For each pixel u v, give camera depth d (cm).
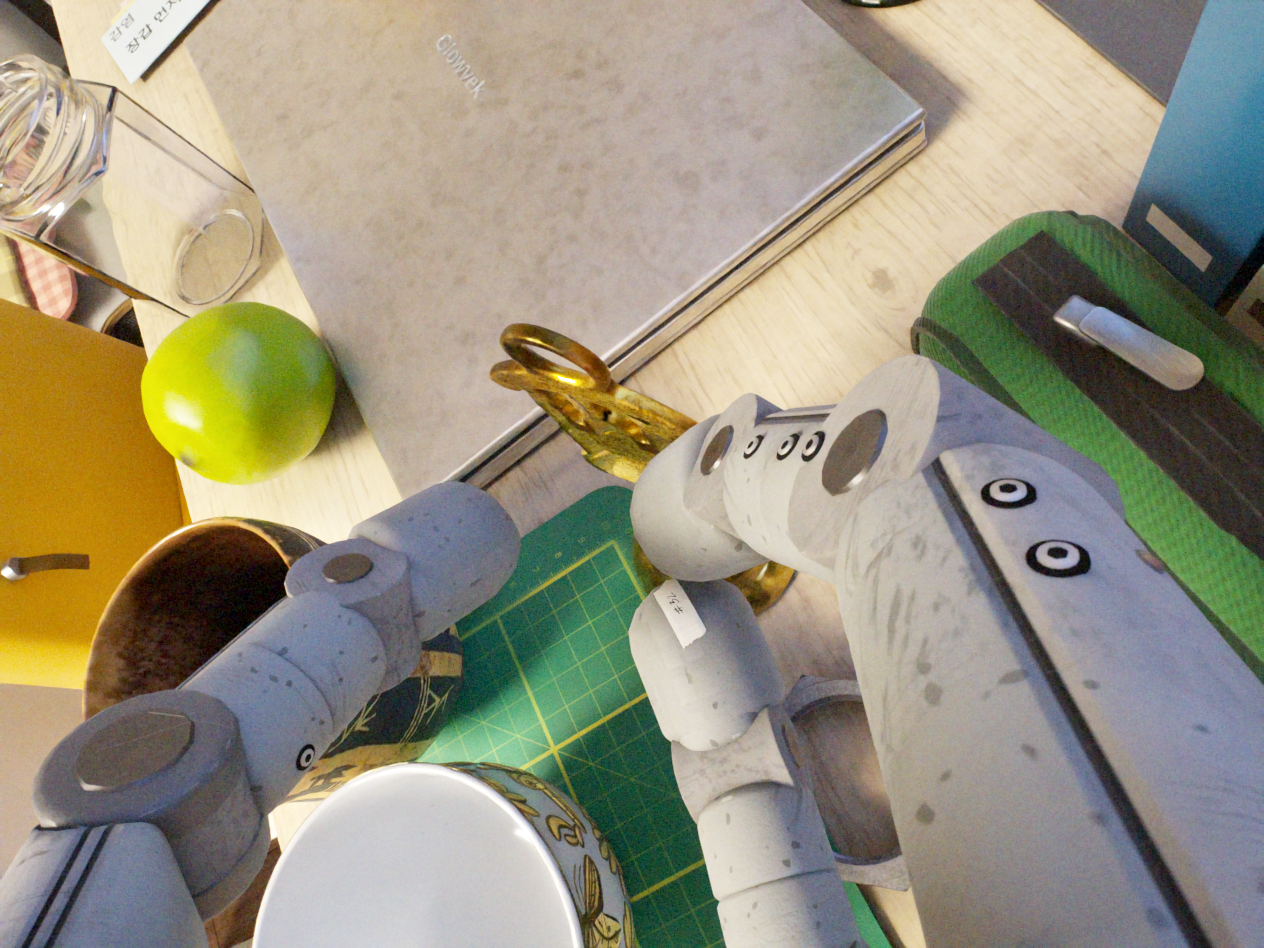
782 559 9.6
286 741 10.5
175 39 45.1
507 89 31.5
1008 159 25.4
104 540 46.9
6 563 40.4
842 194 25.9
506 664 26.8
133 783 9.0
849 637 6.2
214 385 27.0
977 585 5.0
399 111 33.5
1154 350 16.7
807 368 26.0
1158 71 24.2
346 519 31.3
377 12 35.8
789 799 13.1
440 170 31.7
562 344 11.9
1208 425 16.6
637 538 13.7
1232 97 16.8
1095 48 25.2
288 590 12.5
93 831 8.4
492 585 14.8
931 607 5.1
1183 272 22.1
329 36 36.6
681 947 22.5
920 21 27.9
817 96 26.2
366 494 31.3
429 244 30.8
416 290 30.4
